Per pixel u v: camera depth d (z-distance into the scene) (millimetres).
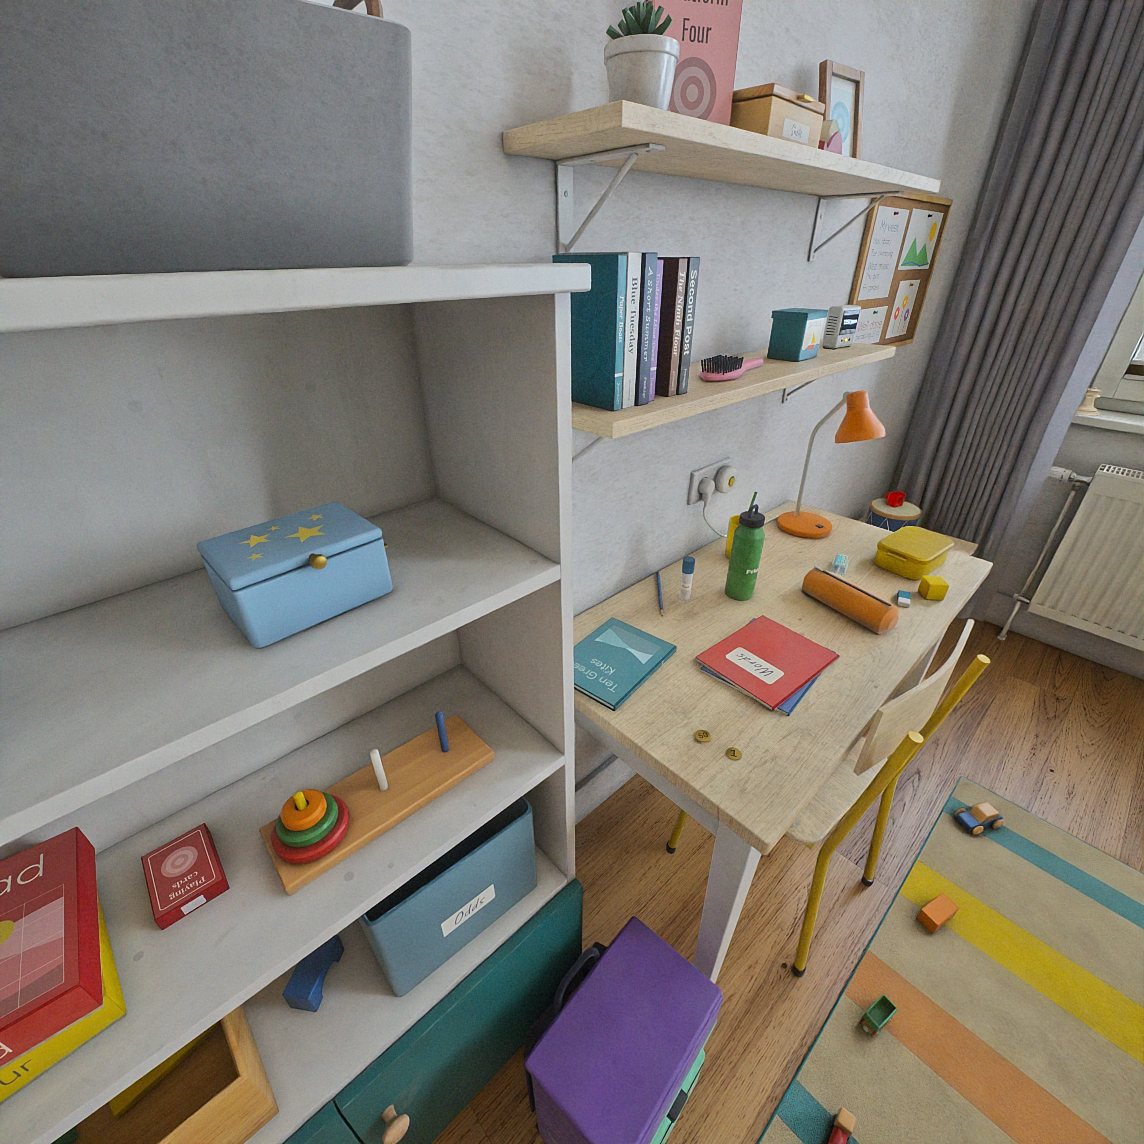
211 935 530
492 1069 916
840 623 1073
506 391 534
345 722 773
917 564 1189
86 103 252
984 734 1686
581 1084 736
